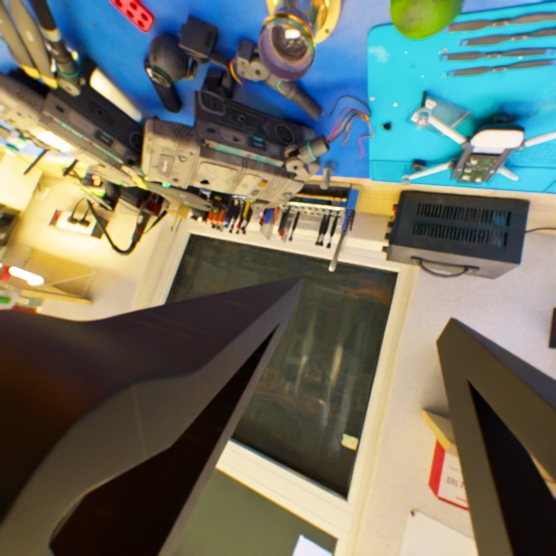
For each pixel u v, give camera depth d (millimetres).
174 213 941
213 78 474
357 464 749
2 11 335
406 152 538
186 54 448
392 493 647
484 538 50
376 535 636
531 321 645
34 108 481
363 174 653
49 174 1454
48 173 1440
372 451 745
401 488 643
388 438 677
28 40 364
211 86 448
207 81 475
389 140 520
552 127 403
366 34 357
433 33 280
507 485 51
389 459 666
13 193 1339
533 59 328
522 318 652
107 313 1095
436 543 598
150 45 426
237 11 376
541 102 374
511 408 51
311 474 805
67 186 1419
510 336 651
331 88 450
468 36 325
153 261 1116
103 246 1207
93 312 1122
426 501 622
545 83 350
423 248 614
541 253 674
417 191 659
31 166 890
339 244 720
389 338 804
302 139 521
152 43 423
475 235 603
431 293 731
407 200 654
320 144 432
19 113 483
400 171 599
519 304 661
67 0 434
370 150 562
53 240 1338
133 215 1182
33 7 362
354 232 845
